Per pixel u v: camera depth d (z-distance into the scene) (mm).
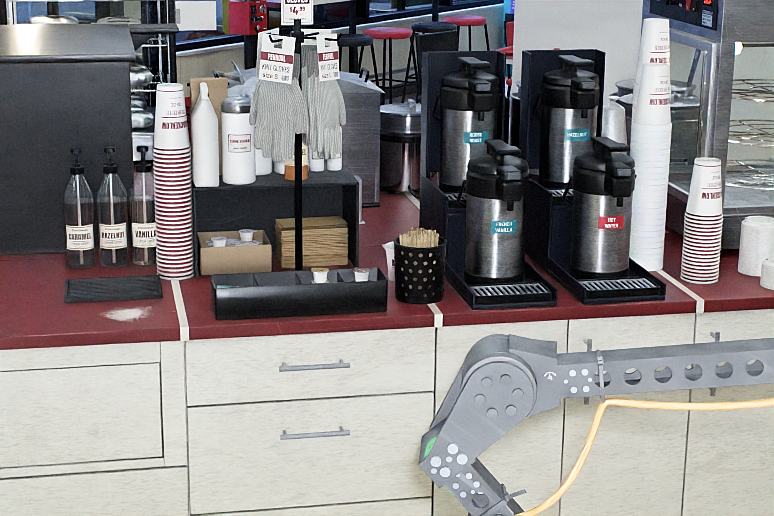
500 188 3204
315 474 3236
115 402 3101
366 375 3196
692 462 3421
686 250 3424
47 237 3617
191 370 3112
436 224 3504
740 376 1276
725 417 3406
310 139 3188
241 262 3460
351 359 3179
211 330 3077
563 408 3316
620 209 3324
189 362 3106
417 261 3207
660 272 3512
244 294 3102
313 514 3261
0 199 3569
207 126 3349
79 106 3546
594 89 3527
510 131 4568
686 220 3419
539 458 3337
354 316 3149
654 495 3425
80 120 3556
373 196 4142
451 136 3502
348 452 3237
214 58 9659
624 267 3378
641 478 3405
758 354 1269
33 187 3577
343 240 3530
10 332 3018
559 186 3574
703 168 3362
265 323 3098
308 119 3321
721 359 1273
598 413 1281
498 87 3516
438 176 4331
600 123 3648
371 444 3243
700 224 3387
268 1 9661
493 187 3247
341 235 3523
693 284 3416
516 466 3331
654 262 3522
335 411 3204
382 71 11389
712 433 3411
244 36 9434
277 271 3490
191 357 3104
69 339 3020
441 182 3561
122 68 3543
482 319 3195
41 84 3514
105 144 3584
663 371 1312
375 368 3196
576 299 3289
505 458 3320
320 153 3215
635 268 3446
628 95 4312
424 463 1302
